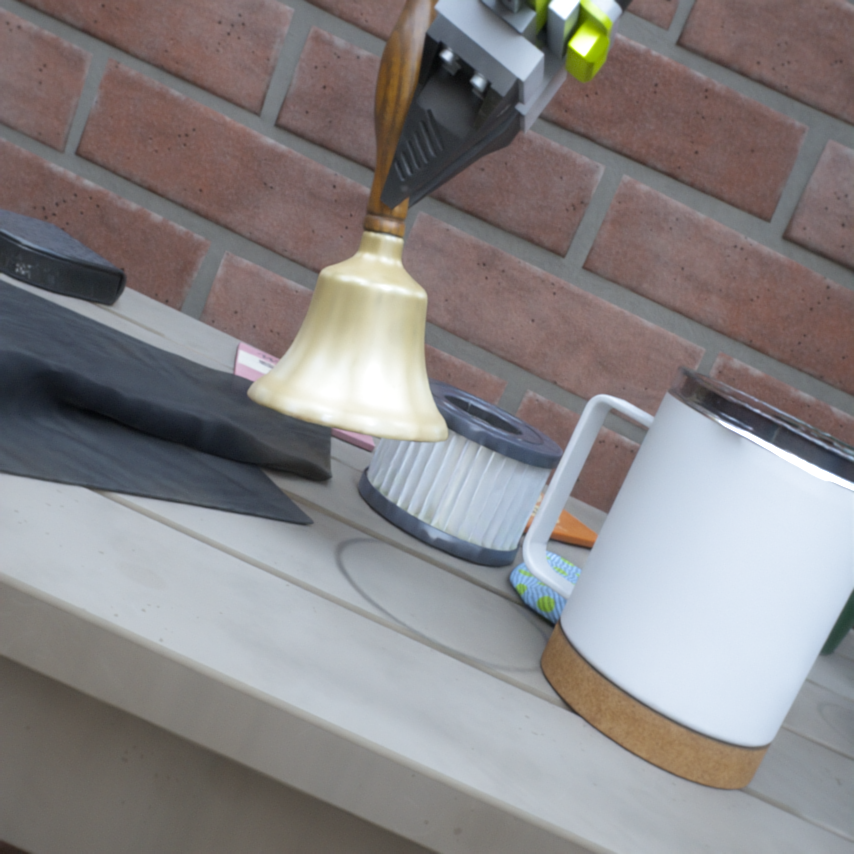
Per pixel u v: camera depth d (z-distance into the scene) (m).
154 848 0.348
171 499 0.411
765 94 0.722
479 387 0.764
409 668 0.367
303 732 0.308
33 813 0.347
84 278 0.646
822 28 0.711
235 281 0.755
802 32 0.712
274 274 0.755
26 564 0.315
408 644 0.386
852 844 0.398
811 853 0.374
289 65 0.730
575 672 0.400
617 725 0.386
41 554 0.325
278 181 0.742
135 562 0.349
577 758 0.361
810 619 0.378
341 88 0.728
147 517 0.387
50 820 0.347
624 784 0.358
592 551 0.419
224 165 0.742
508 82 0.385
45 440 0.408
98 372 0.520
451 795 0.310
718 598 0.372
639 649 0.384
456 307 0.754
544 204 0.737
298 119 0.733
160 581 0.344
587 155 0.733
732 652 0.374
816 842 0.385
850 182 0.727
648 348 0.755
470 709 0.359
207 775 0.343
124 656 0.306
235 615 0.345
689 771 0.384
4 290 0.582
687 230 0.738
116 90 0.735
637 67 0.719
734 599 0.371
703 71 0.721
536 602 0.480
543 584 0.500
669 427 0.393
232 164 0.741
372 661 0.359
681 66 0.720
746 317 0.748
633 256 0.743
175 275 0.757
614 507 0.414
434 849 0.314
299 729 0.308
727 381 0.754
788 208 0.735
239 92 0.732
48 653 0.307
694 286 0.745
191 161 0.742
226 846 0.347
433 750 0.321
